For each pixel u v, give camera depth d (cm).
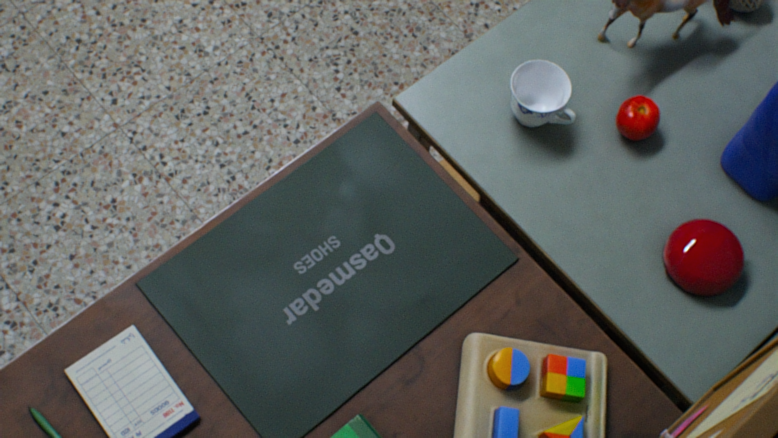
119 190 224.5
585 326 135.7
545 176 144.7
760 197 144.1
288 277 135.1
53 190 223.3
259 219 138.3
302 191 140.5
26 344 208.7
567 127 148.3
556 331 135.1
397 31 247.3
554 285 137.8
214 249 136.0
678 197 144.8
